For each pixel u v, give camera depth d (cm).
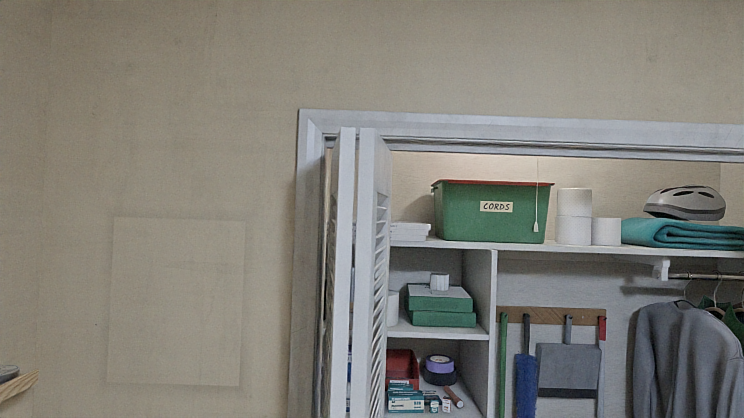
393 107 102.3
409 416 137.3
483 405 139.4
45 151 101.5
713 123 101.2
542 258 178.0
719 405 130.8
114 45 102.0
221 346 100.9
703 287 180.1
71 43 102.0
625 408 179.0
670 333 155.4
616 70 102.7
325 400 99.4
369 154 74.4
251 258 101.4
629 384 179.2
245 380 100.8
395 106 102.3
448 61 102.5
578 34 102.8
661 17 103.0
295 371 99.4
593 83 102.7
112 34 102.1
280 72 102.2
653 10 103.1
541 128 100.9
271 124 102.0
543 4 102.9
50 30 101.7
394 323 142.1
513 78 102.6
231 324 101.1
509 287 179.6
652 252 140.1
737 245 145.4
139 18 102.2
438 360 172.4
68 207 101.3
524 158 180.6
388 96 102.3
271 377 100.9
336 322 73.8
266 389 100.9
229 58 102.2
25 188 96.1
